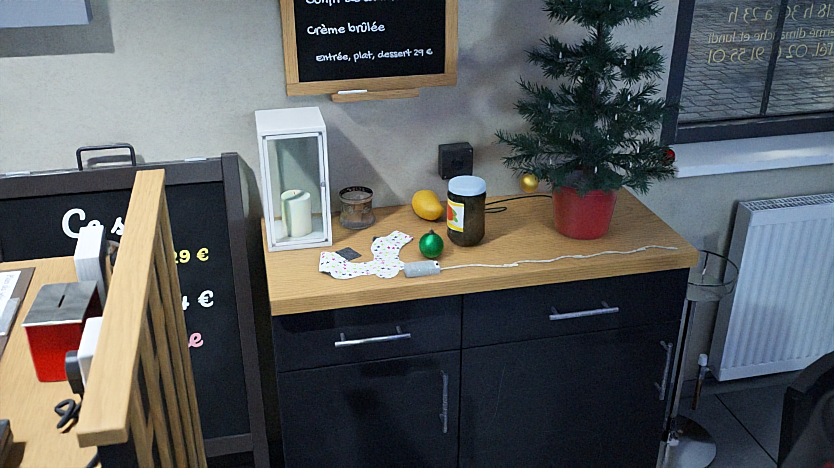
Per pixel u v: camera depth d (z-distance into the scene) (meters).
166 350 1.109
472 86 2.038
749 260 2.352
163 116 1.903
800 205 2.331
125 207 1.919
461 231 1.886
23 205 1.868
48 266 1.314
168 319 1.228
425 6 1.912
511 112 2.092
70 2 1.691
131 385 0.805
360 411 1.909
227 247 1.997
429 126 2.060
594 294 1.909
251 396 2.109
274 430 2.371
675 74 2.210
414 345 1.860
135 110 1.883
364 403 1.902
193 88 1.889
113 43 1.808
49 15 1.693
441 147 2.065
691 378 2.646
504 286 1.813
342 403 1.888
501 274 1.798
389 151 2.066
